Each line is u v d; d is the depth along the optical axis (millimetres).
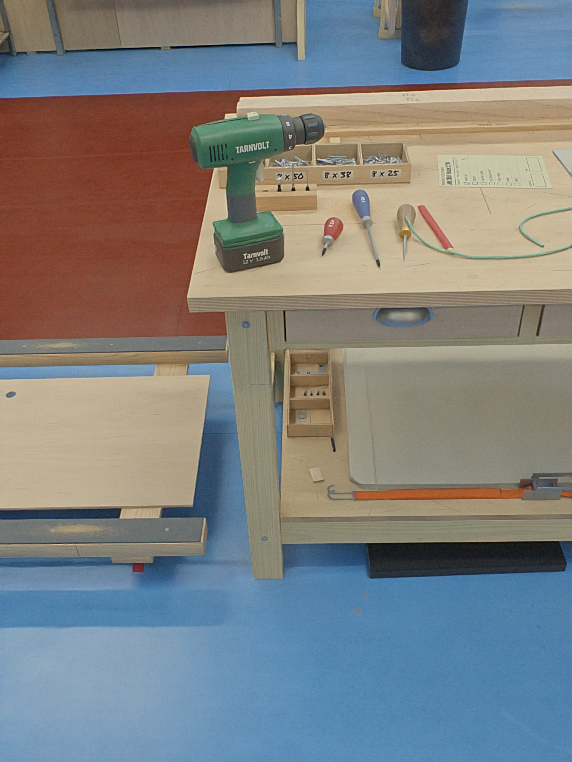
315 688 1552
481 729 1475
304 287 1224
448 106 1649
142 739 1486
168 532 1655
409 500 1662
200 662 1607
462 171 1523
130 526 1672
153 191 3327
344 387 1960
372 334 1326
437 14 4172
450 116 1662
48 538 1656
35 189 3389
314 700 1533
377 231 1354
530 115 1657
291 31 4801
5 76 4604
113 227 3090
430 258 1277
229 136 1132
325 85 4264
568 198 1420
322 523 1651
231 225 1236
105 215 3172
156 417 2000
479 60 4486
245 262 1259
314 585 1742
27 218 3179
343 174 1483
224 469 2032
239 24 4780
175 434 1948
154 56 4789
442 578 1743
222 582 1758
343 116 1668
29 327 2573
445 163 1554
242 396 1411
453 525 1647
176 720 1513
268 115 1166
